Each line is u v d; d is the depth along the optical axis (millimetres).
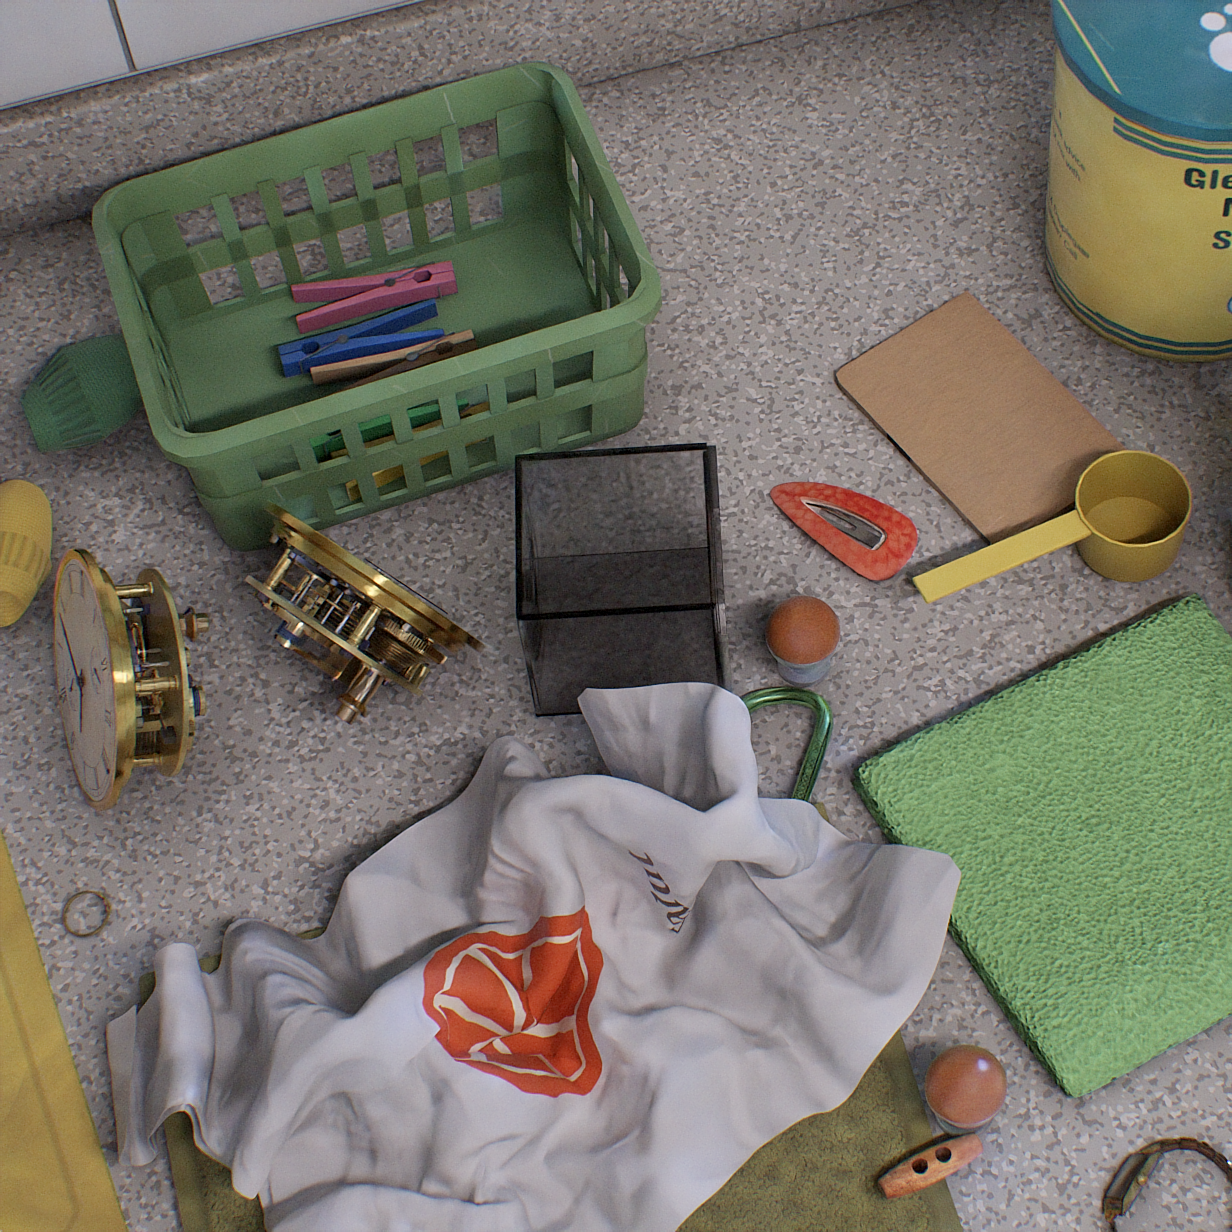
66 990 1075
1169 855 1070
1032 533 1132
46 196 1272
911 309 1237
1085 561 1156
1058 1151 1019
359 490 1185
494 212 1280
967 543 1167
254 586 1090
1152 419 1197
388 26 1252
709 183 1283
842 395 1213
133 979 1076
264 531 1166
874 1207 1007
